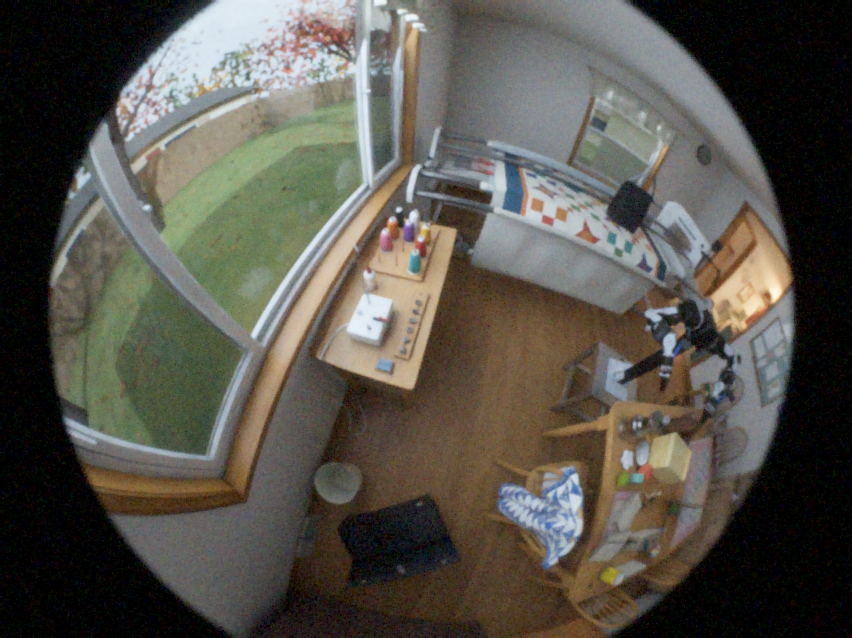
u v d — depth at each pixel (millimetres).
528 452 1266
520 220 1126
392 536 840
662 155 1168
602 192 1272
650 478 493
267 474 582
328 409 1129
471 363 1602
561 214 1069
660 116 794
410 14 338
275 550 535
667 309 610
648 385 1492
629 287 1266
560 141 1795
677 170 1152
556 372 1581
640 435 541
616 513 442
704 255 711
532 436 1326
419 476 1184
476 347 1669
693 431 410
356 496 1081
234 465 433
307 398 873
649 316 669
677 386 1453
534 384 1529
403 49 667
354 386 1276
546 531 439
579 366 1463
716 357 1026
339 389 1248
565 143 1787
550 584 514
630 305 1415
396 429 1339
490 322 1788
